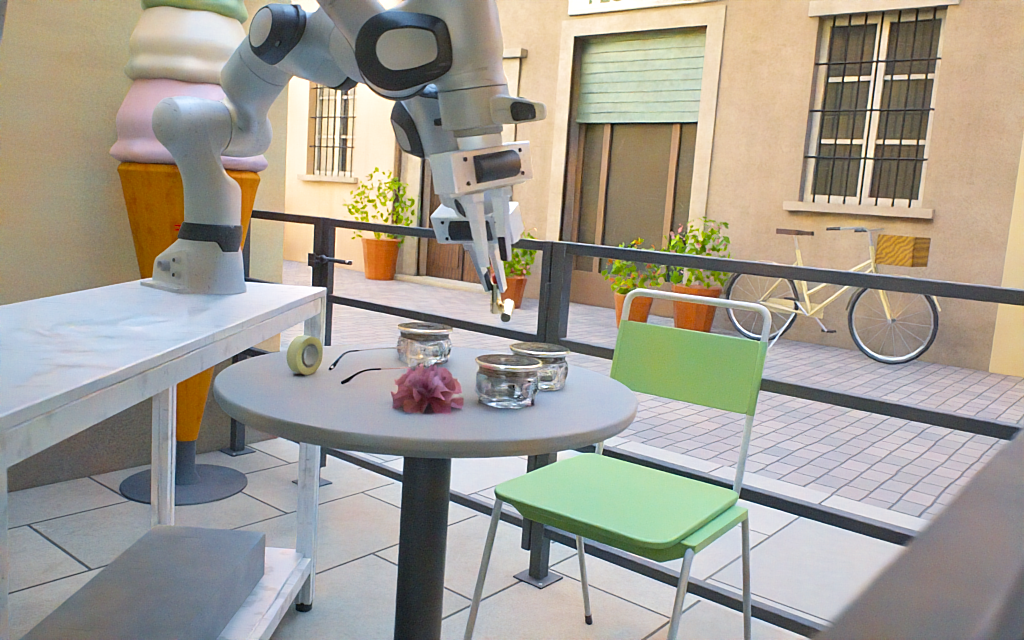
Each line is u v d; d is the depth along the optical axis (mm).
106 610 1472
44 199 2596
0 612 785
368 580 2208
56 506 2547
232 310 1497
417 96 1151
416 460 1201
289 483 2890
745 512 1630
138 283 1781
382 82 977
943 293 1602
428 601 1231
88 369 968
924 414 1636
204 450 3145
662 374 1839
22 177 2539
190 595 1547
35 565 2158
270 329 1553
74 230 2678
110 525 2437
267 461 3104
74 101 2624
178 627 1433
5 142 2490
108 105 2706
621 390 1246
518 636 1977
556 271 2170
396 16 960
